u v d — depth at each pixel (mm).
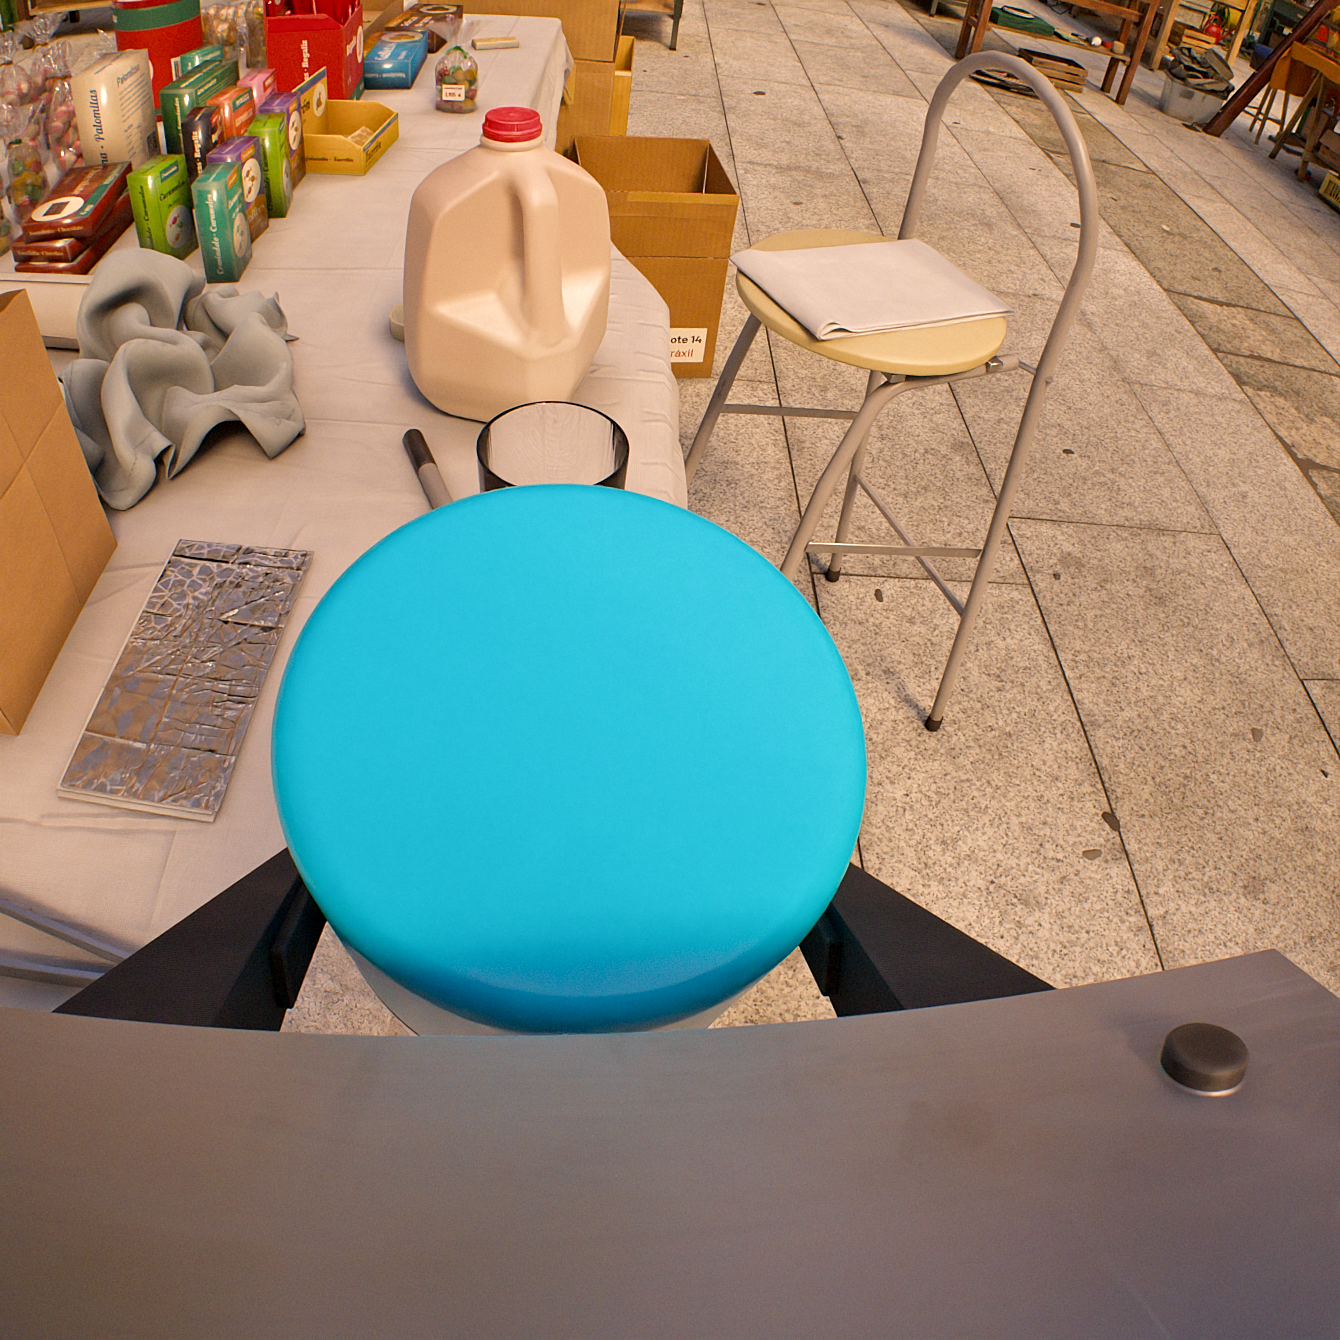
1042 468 2225
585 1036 59
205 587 616
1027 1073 57
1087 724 1685
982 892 1413
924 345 1043
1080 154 935
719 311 2132
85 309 673
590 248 747
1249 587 2055
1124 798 1578
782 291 1049
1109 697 1740
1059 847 1489
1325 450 2592
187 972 87
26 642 512
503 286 714
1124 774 1616
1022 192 3613
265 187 987
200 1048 52
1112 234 3473
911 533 1976
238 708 554
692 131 3494
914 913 116
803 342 1028
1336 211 4673
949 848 1461
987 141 4044
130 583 611
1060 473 2224
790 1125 52
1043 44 6211
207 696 554
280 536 667
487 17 1776
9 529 483
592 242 745
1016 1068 57
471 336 708
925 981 99
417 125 1272
